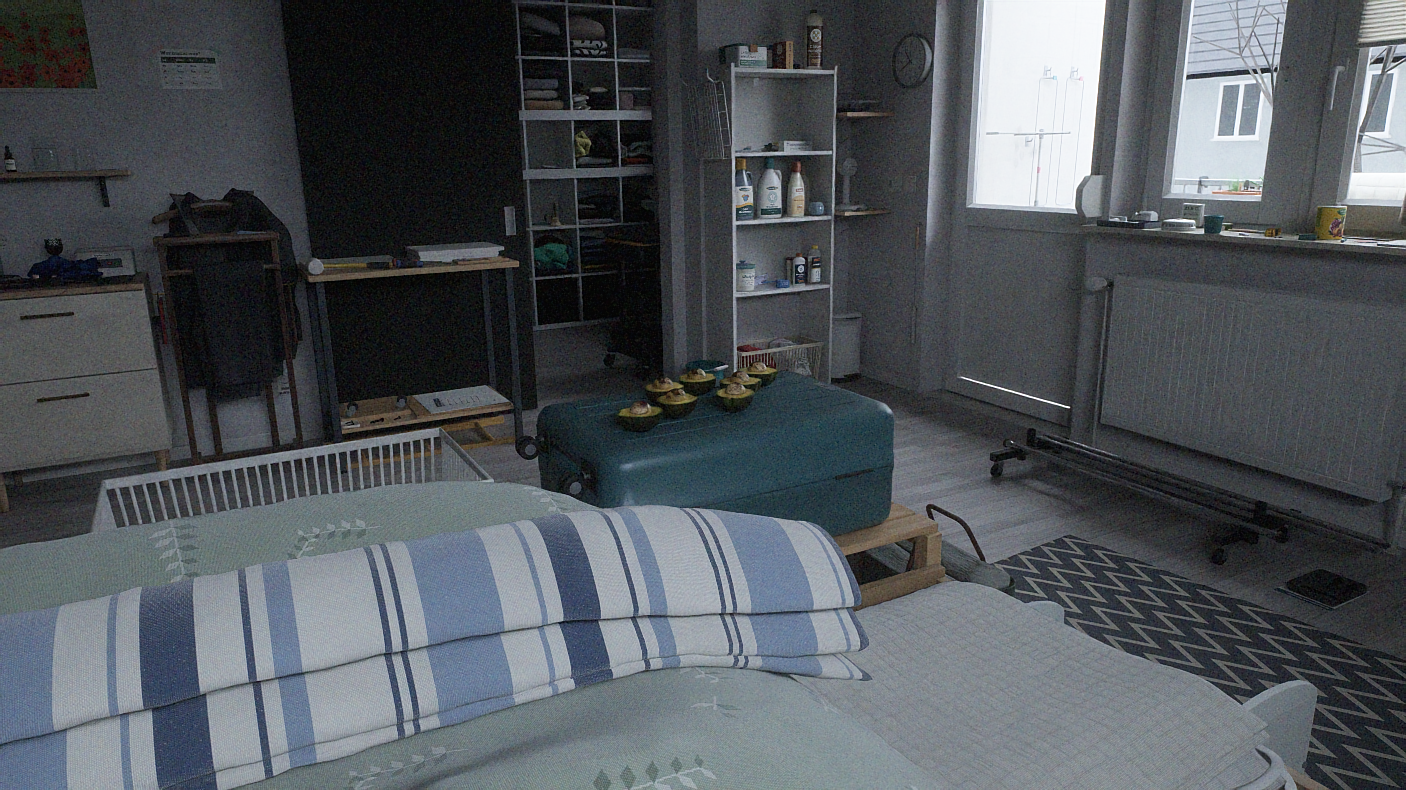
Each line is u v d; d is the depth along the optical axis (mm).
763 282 4604
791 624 876
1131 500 3251
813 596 871
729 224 4416
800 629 877
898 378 4844
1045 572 2707
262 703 665
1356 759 1865
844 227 5052
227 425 3967
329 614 683
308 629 671
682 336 4931
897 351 4842
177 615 656
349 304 4030
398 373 4194
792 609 856
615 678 781
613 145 6644
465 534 779
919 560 1969
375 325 4101
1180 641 2319
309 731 665
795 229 4893
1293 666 2199
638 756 628
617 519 839
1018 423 4178
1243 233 3056
